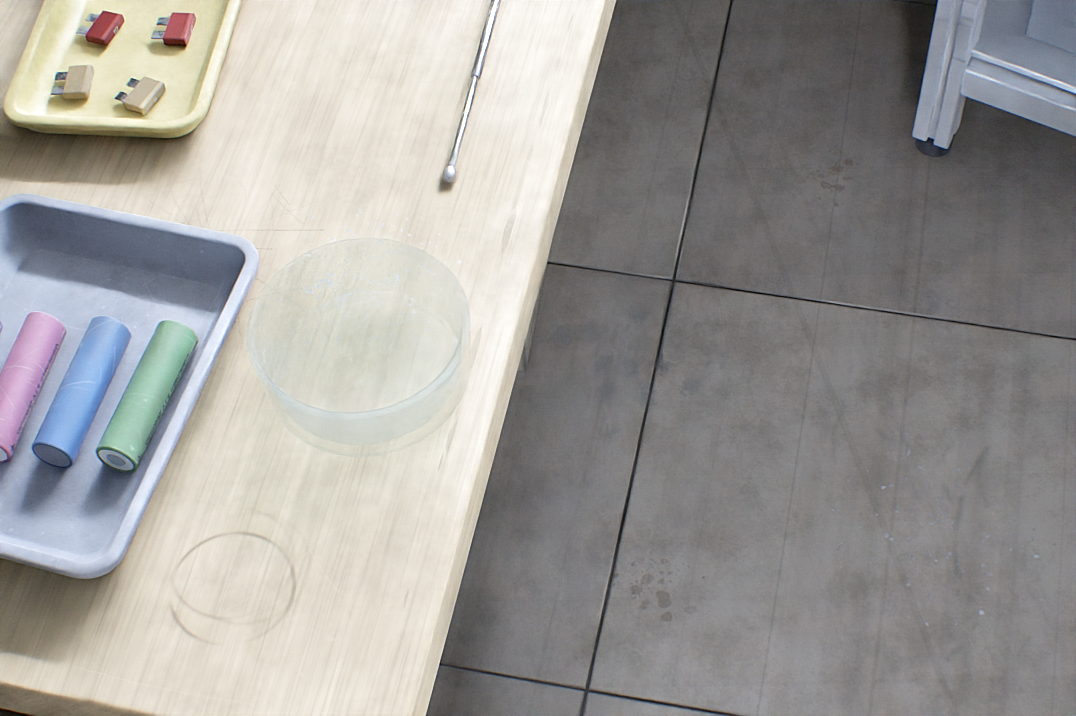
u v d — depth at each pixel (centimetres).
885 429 160.4
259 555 66.0
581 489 157.8
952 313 168.0
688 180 179.1
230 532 66.6
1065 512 154.4
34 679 63.1
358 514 66.9
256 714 62.1
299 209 76.2
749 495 156.7
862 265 171.9
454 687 146.6
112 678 63.1
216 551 66.2
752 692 145.3
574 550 154.1
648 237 174.8
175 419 67.2
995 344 165.6
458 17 83.0
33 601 65.1
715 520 155.3
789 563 152.5
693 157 180.9
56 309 73.0
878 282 170.6
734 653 147.5
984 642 147.2
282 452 68.7
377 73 81.0
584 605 150.8
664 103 185.6
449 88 80.2
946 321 167.7
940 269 171.3
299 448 68.8
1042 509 154.7
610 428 161.5
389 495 67.4
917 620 148.7
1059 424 160.0
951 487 156.4
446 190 76.5
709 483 157.6
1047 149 180.2
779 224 175.3
